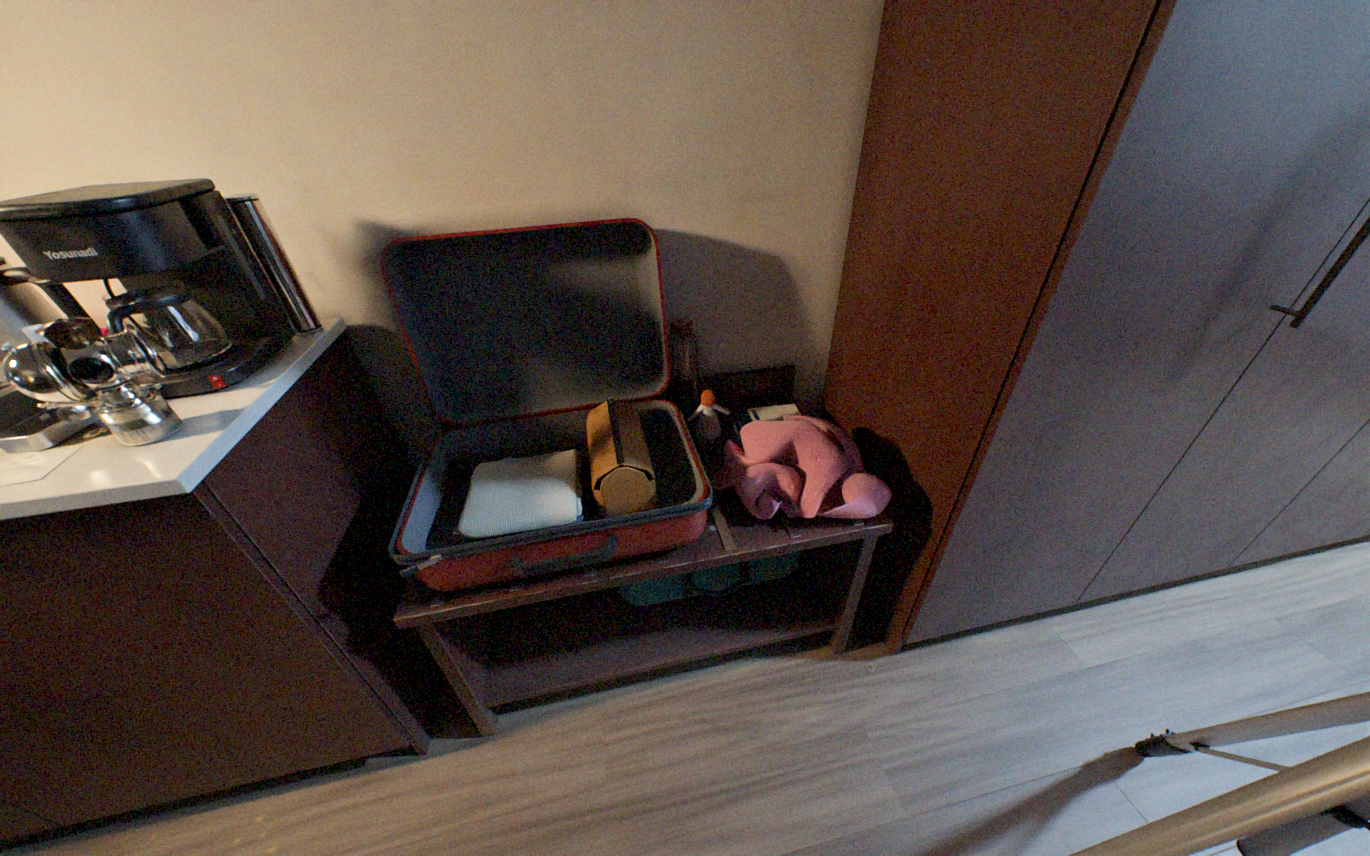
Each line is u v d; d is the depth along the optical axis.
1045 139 0.646
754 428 1.014
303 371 0.846
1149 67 0.525
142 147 0.811
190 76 0.776
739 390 1.317
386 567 1.041
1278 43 0.540
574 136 0.931
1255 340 0.818
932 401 0.948
